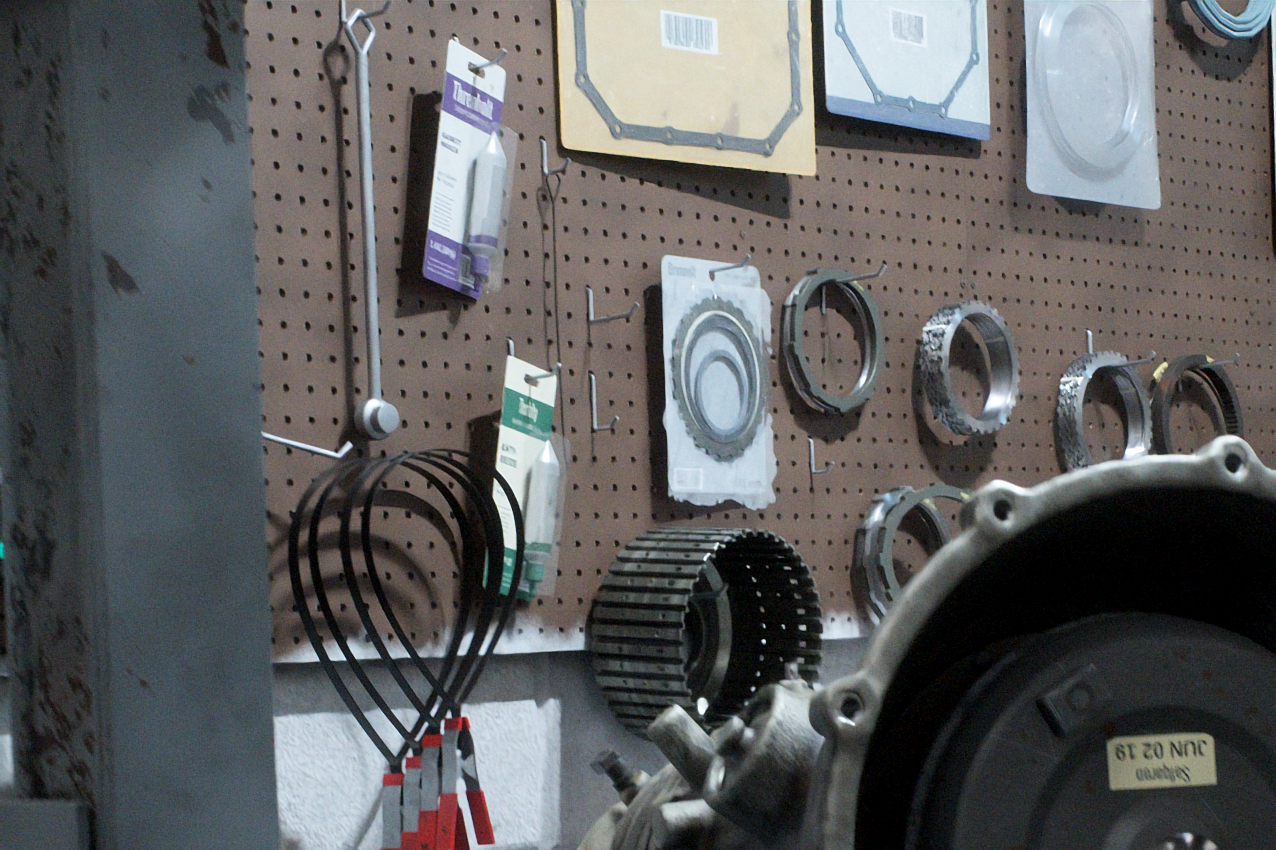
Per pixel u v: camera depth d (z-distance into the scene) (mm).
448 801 2402
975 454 3119
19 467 1094
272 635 2403
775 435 2882
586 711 2716
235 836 1106
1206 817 1763
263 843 1116
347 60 2475
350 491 2373
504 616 2452
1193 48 3446
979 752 1715
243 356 1113
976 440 3121
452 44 2514
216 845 1100
